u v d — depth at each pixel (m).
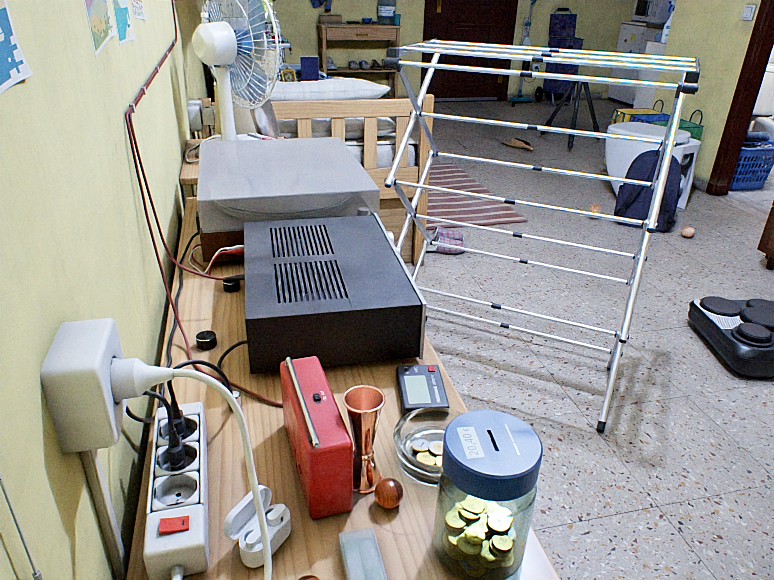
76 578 0.472
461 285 2.718
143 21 1.134
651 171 3.243
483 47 1.874
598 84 6.948
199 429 0.692
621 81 1.427
